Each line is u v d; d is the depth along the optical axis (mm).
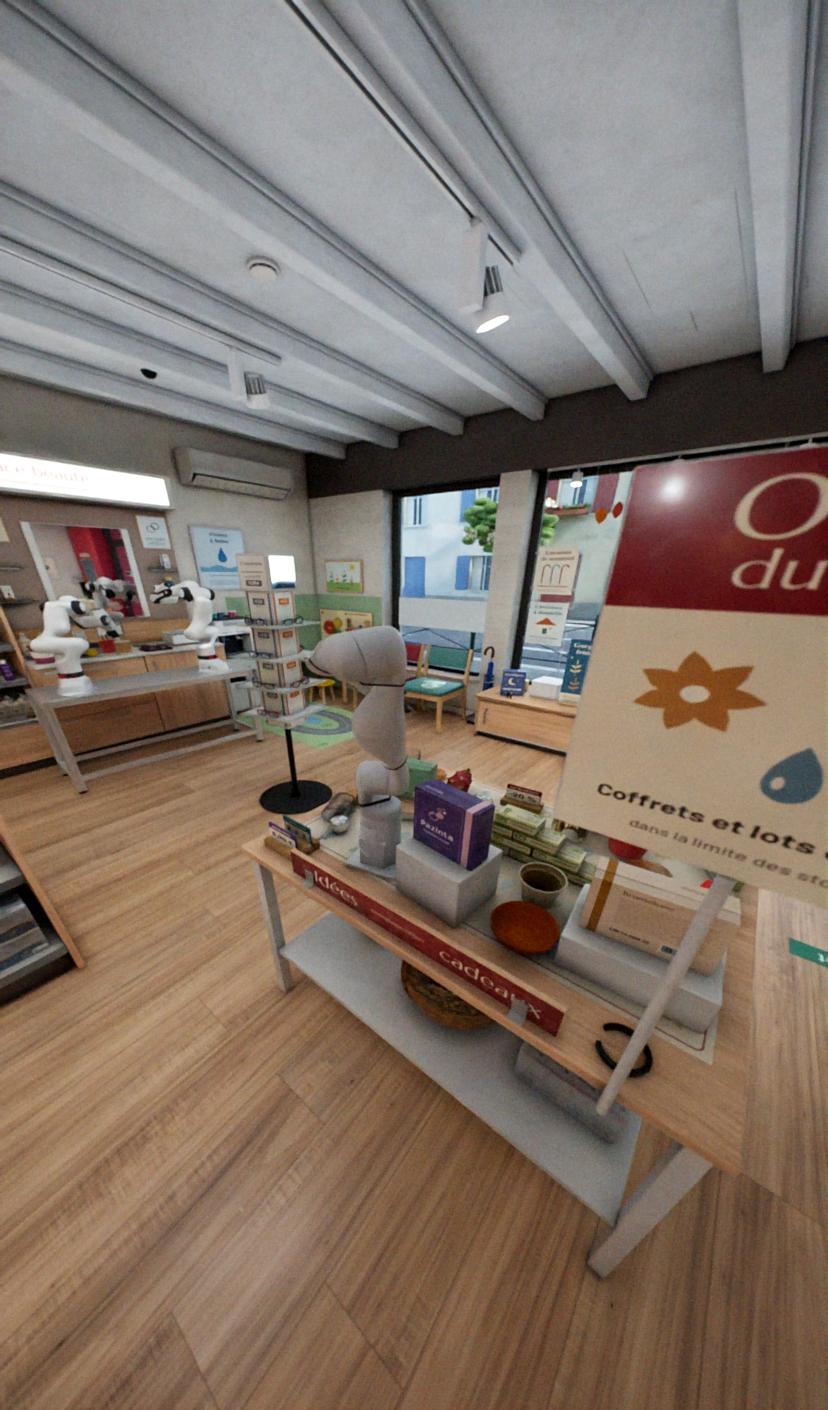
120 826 2207
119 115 951
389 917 790
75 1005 1300
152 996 1330
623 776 383
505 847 1023
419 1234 858
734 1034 638
